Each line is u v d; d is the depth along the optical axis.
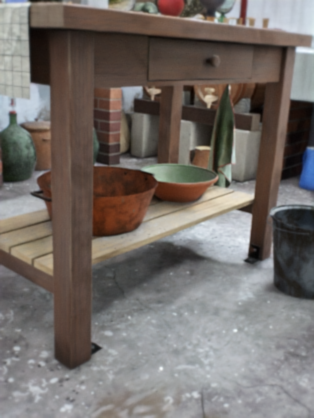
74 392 1.155
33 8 0.977
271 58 1.661
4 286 1.634
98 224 1.419
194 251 1.995
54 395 1.142
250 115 2.975
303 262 1.596
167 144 2.131
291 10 3.249
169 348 1.342
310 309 1.586
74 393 1.152
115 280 1.714
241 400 1.158
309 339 1.419
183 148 3.332
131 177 1.692
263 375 1.251
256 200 1.892
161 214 1.673
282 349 1.364
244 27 1.398
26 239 1.403
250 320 1.503
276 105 1.760
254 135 3.051
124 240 1.432
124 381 1.201
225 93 1.986
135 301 1.580
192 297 1.624
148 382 1.202
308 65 2.737
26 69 1.019
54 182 1.119
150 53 1.207
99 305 1.544
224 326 1.463
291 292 1.659
